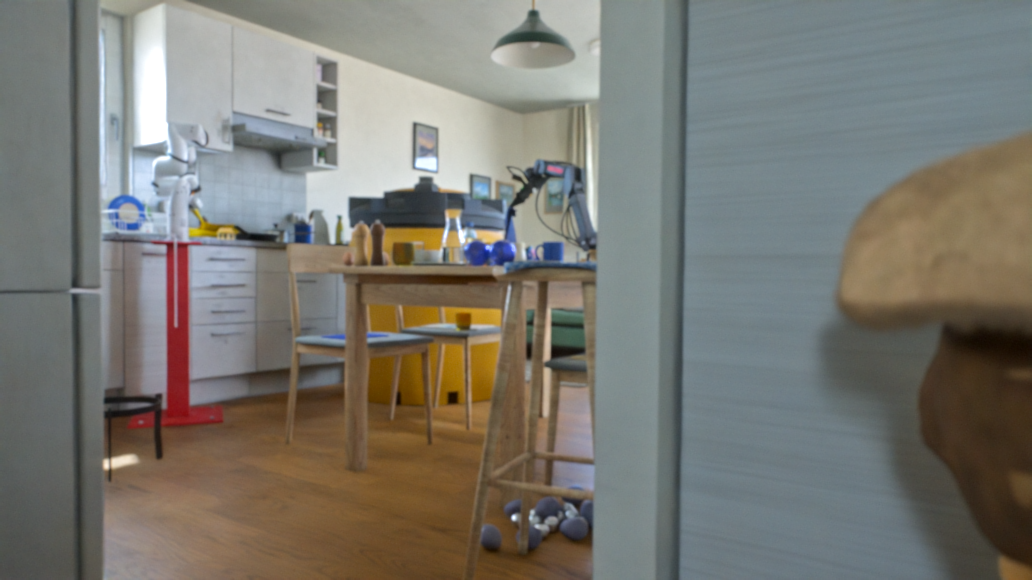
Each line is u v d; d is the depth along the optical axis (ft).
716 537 3.983
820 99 3.625
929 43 3.345
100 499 5.030
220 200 14.995
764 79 3.784
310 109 15.423
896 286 1.955
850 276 2.264
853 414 3.564
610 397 4.092
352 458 8.541
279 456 9.225
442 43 16.754
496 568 5.745
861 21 3.510
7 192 4.522
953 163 1.841
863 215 2.227
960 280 1.724
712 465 3.988
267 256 13.756
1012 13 3.159
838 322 3.596
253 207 15.645
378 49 17.241
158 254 11.867
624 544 4.058
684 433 4.080
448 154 20.971
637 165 3.967
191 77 13.199
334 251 10.431
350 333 8.519
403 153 19.442
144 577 5.514
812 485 3.683
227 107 13.811
